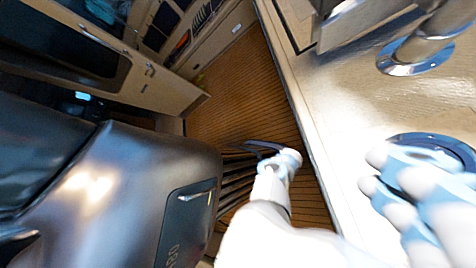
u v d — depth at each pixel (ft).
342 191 0.659
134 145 0.557
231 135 5.036
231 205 1.423
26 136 0.400
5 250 2.400
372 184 0.269
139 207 0.491
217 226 4.721
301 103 0.843
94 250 0.412
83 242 0.402
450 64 0.507
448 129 0.487
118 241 0.448
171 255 0.627
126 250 0.467
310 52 0.862
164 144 0.666
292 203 3.295
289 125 3.681
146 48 6.813
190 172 0.706
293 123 3.621
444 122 0.495
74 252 0.395
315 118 0.776
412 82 0.560
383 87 0.613
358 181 0.299
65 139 0.470
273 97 4.159
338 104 0.713
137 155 0.527
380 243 0.540
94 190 0.425
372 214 0.567
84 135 0.526
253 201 0.244
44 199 0.402
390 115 0.584
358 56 0.693
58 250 0.396
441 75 0.516
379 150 0.240
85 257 0.402
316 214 2.948
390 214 0.224
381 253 0.536
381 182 0.260
